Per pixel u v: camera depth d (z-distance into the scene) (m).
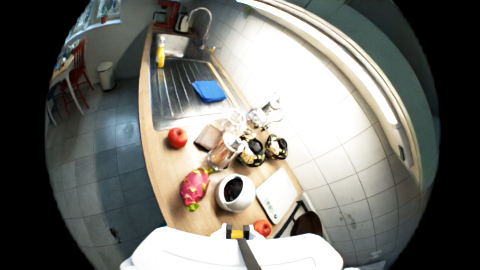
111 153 0.707
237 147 0.319
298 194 0.504
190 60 0.671
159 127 0.338
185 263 0.053
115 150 0.747
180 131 0.326
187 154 0.350
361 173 0.311
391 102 0.103
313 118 0.445
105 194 0.504
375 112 0.231
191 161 0.345
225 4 0.639
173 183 0.280
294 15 0.196
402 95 0.064
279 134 0.596
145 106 0.345
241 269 0.057
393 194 0.180
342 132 0.361
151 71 0.438
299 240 0.087
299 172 0.542
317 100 0.415
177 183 0.286
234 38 0.673
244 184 0.283
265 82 0.589
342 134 0.362
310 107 0.445
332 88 0.357
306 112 0.463
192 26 1.157
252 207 0.359
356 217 0.312
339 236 0.369
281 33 0.439
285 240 0.091
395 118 0.102
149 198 0.752
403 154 0.091
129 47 0.868
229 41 0.716
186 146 0.363
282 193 0.437
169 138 0.303
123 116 0.943
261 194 0.387
